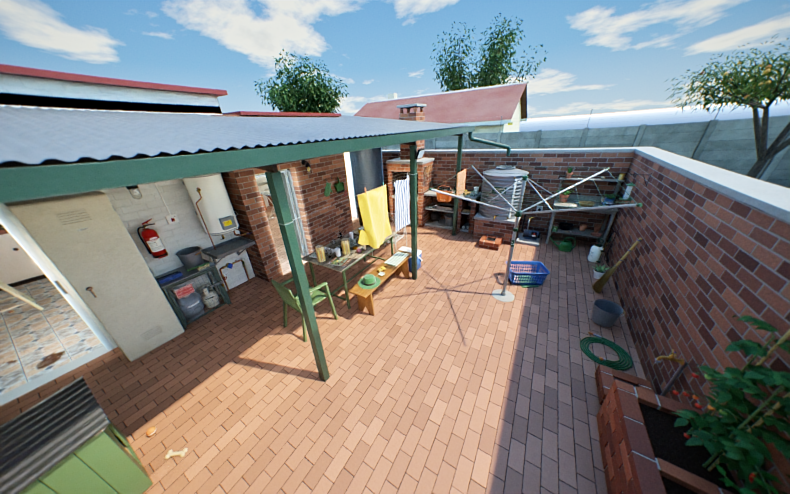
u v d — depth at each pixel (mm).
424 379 2623
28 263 4867
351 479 1916
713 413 1575
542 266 4080
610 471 1796
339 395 2514
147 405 2546
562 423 2193
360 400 2457
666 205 2897
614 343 2909
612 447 1831
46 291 4617
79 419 1693
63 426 1660
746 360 1563
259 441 2184
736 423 1419
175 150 1184
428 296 3889
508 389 2484
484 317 3409
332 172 5291
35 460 1526
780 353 1397
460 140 5031
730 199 1976
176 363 2988
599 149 4640
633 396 1884
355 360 2882
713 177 2304
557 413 2267
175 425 2353
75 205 2464
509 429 2166
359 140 2074
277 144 1708
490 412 2297
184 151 1291
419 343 3059
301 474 1961
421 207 6307
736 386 1319
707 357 1842
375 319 3482
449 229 6306
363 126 3253
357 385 2601
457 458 1999
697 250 2197
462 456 2009
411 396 2466
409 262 4479
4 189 782
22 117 1829
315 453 2079
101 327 3131
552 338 3030
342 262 3500
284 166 4310
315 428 2250
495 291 3898
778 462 1320
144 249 3315
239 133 1869
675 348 2193
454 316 3456
